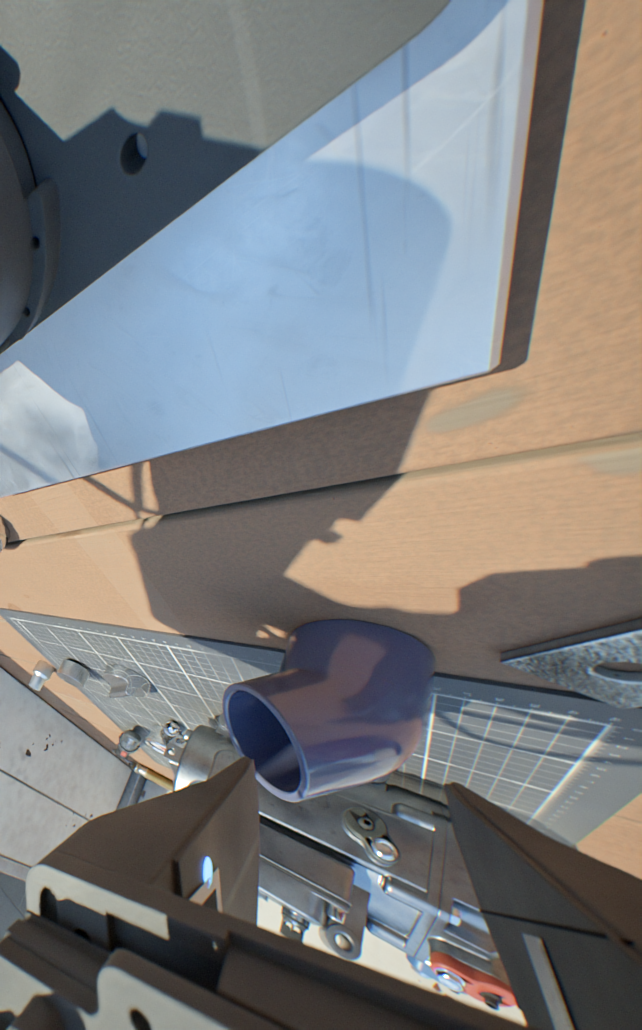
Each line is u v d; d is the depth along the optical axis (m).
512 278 0.081
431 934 0.232
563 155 0.067
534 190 0.071
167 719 0.490
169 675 0.362
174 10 0.061
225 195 0.082
